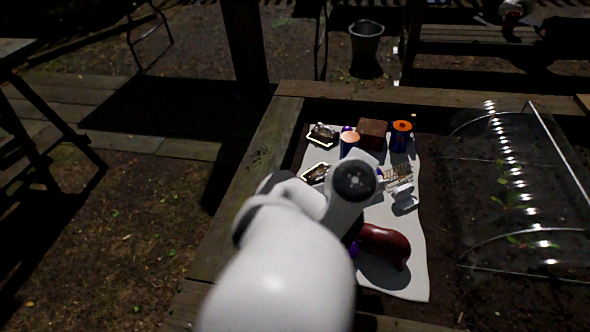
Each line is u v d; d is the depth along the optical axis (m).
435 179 0.975
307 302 0.181
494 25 2.759
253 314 0.173
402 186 0.894
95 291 1.348
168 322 0.635
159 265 1.421
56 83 2.729
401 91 1.213
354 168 0.471
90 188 1.788
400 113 1.222
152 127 2.192
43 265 1.451
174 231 1.549
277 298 0.177
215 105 2.358
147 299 1.311
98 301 1.314
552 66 2.543
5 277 1.414
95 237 1.547
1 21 3.242
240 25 1.945
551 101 1.120
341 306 0.207
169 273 1.387
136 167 1.903
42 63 3.031
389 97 1.187
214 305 0.186
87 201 1.717
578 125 1.123
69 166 1.937
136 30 3.549
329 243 0.267
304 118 1.235
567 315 0.672
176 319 0.638
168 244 1.499
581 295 0.703
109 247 1.503
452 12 3.499
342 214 0.472
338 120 1.216
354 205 0.461
